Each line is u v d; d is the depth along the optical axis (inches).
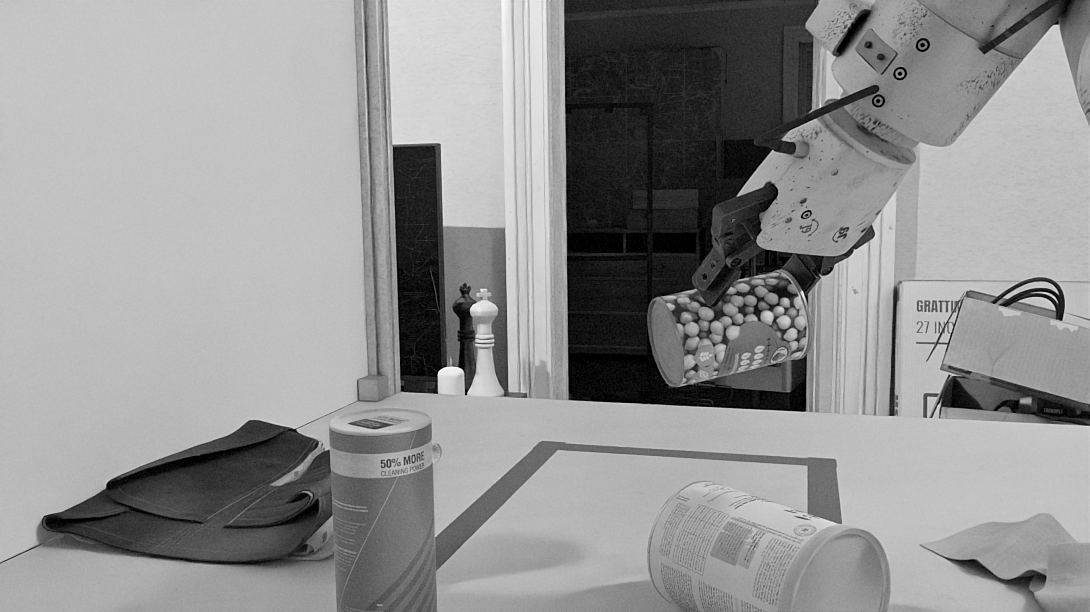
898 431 48.50
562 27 106.44
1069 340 64.24
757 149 237.74
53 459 34.47
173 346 40.88
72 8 34.92
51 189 34.13
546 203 104.63
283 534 33.31
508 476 41.52
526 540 33.72
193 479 38.60
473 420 52.21
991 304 66.79
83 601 29.04
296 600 28.90
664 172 242.05
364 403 57.00
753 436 47.89
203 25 42.45
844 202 25.42
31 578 30.89
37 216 33.53
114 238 37.27
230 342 44.91
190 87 41.64
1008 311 66.19
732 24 242.31
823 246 26.89
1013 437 47.00
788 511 25.03
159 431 40.10
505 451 45.69
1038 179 91.63
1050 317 71.38
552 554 32.36
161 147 39.86
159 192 39.80
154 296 39.62
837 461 43.19
